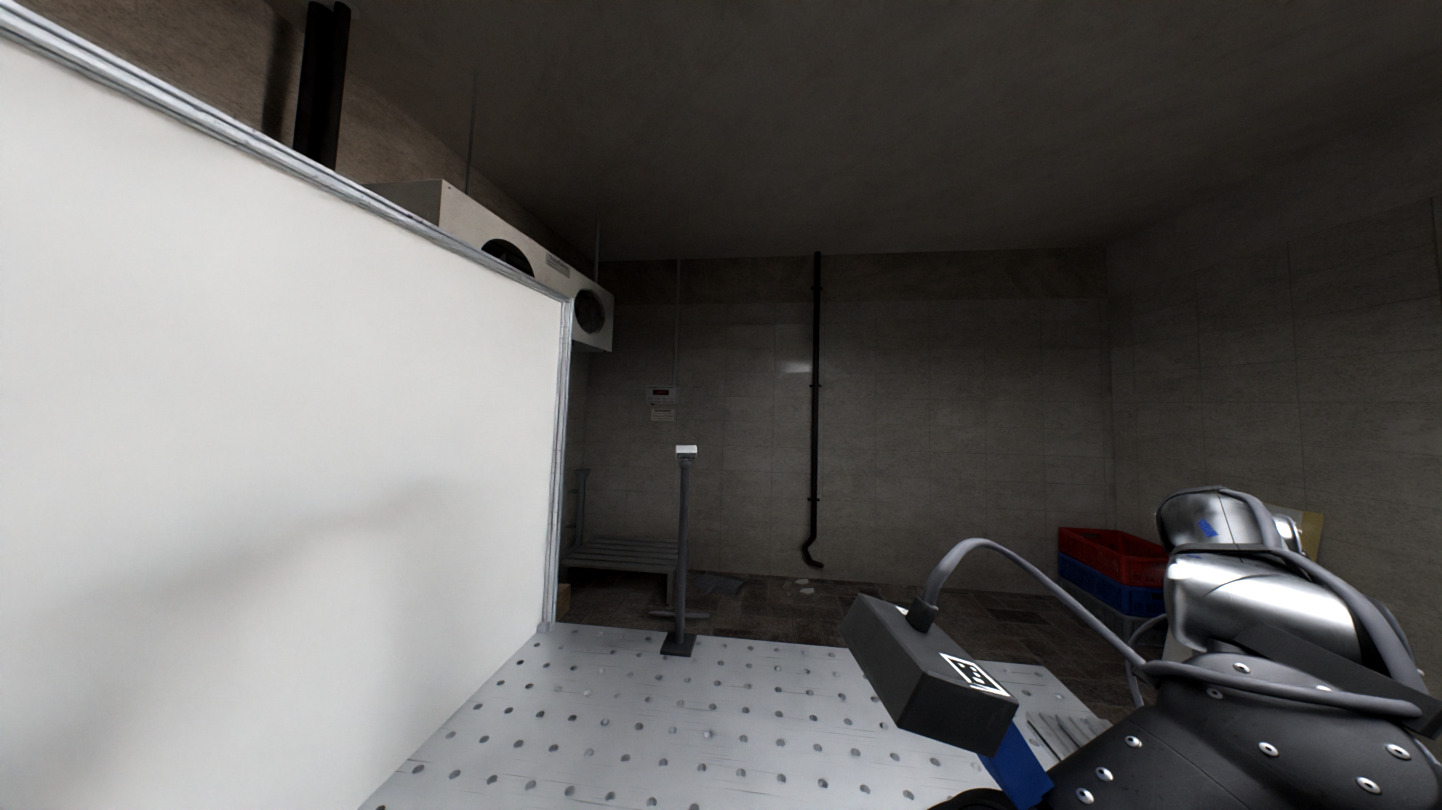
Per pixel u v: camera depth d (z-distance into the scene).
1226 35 0.924
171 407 0.294
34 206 0.238
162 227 0.288
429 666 0.527
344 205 0.410
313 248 0.383
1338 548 1.236
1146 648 1.610
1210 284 1.615
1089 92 1.098
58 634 0.249
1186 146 1.316
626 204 1.771
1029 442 2.109
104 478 0.265
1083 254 2.153
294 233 0.367
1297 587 0.197
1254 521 0.273
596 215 1.882
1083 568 1.859
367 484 0.440
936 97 1.125
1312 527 1.272
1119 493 2.014
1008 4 0.861
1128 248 2.005
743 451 2.299
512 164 1.482
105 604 0.267
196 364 0.306
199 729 0.313
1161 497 1.798
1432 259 1.072
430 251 0.514
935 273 2.244
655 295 2.447
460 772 0.484
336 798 0.415
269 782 0.358
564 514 2.215
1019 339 2.152
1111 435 2.062
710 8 0.881
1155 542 1.820
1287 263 1.374
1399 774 0.139
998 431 2.132
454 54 1.011
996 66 1.019
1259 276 1.453
